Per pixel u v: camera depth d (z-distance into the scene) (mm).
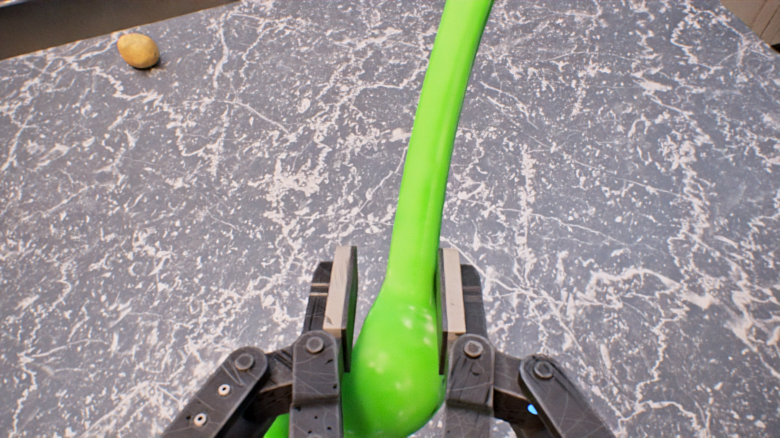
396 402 177
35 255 604
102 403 510
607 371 502
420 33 775
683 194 604
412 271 191
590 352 513
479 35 190
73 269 591
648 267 558
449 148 193
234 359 149
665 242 572
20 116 725
